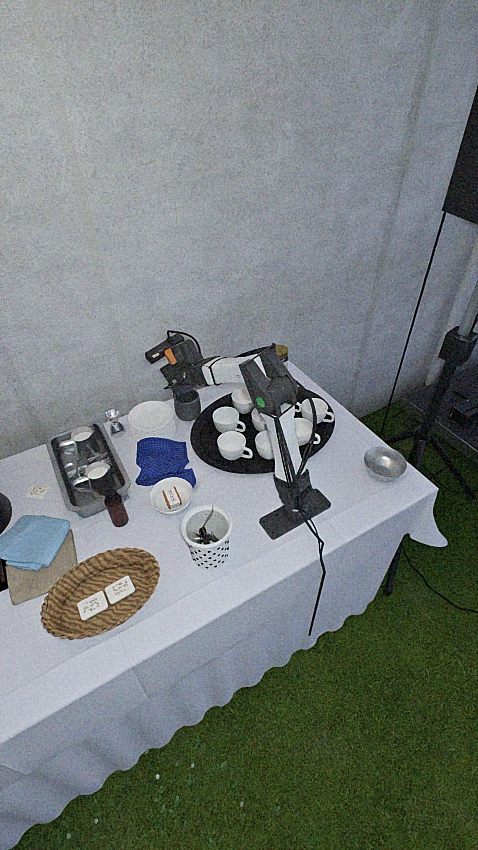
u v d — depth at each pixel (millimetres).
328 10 1144
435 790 1290
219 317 1567
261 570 1021
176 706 1242
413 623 1655
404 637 1617
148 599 927
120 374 1492
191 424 1410
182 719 1350
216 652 1073
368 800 1266
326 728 1410
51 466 1282
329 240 1610
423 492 1186
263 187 1349
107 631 922
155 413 1354
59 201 1093
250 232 1424
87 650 894
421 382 2639
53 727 853
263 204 1384
